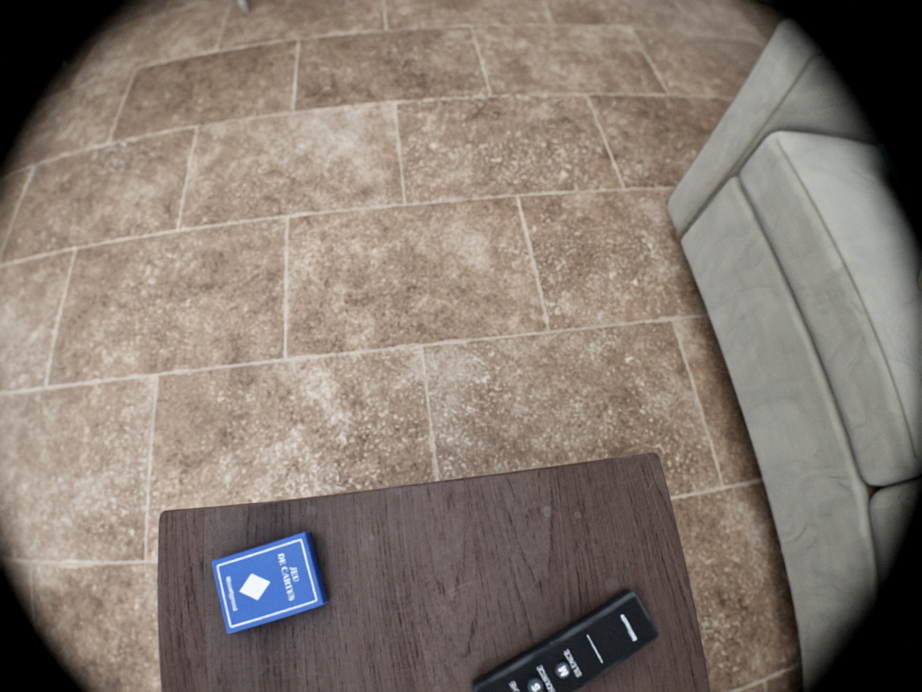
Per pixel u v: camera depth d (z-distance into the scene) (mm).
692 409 933
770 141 676
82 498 827
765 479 792
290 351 958
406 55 1338
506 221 1100
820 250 611
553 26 1428
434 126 1216
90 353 944
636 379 955
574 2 1499
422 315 998
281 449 881
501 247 1071
